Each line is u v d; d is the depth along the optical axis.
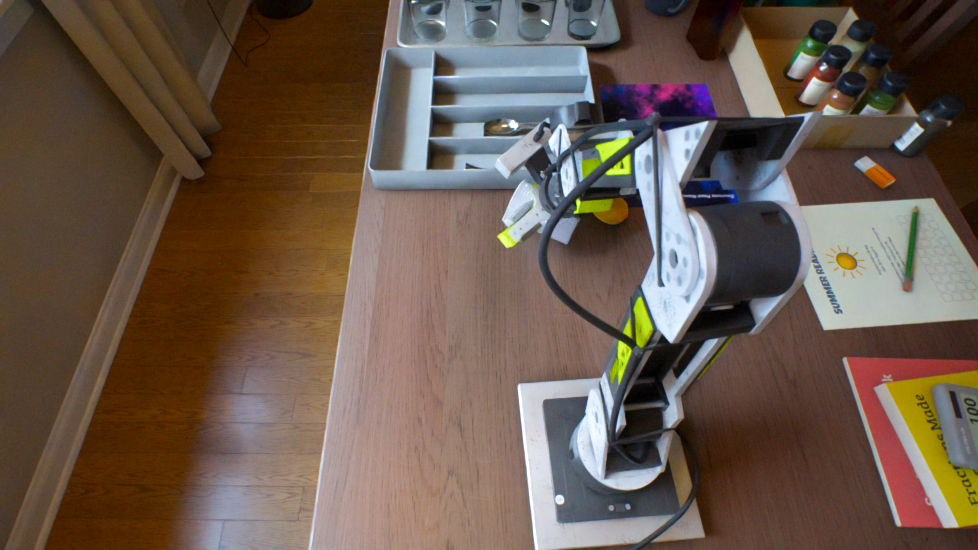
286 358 1.480
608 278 0.744
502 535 0.579
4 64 1.165
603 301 0.726
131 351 1.499
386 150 0.873
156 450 1.355
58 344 1.319
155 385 1.445
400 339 0.702
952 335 0.689
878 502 0.587
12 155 1.188
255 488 1.303
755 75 0.886
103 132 1.481
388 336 0.705
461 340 0.700
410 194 0.830
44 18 1.274
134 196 1.616
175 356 1.489
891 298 0.718
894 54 1.192
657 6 1.038
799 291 0.728
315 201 1.768
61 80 1.329
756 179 0.291
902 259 0.750
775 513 0.584
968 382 0.626
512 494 0.601
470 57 0.957
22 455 1.209
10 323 1.182
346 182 1.808
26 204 1.226
